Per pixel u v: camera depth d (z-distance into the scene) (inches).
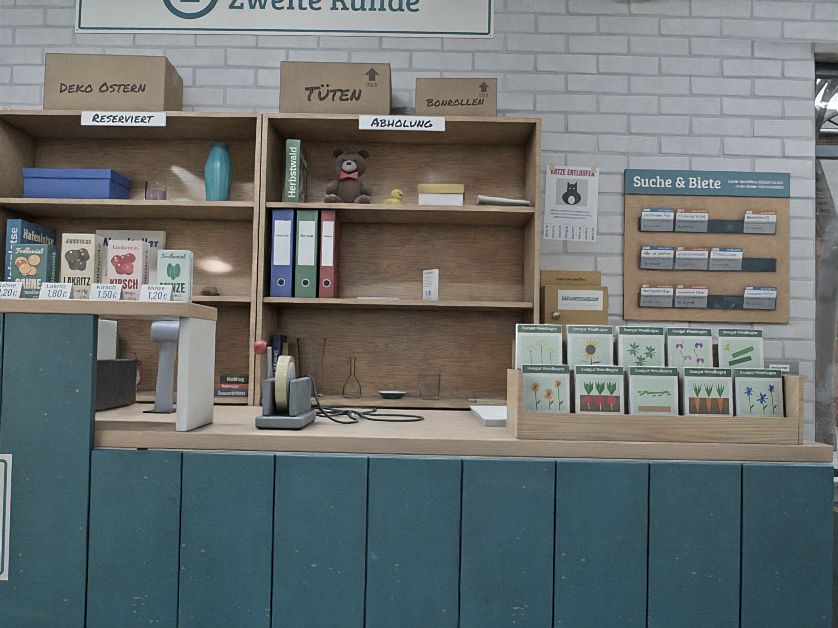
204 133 124.85
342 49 130.32
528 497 50.98
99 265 57.03
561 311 122.92
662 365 57.11
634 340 57.40
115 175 120.89
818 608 50.56
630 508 50.90
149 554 51.09
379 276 127.77
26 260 55.98
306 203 115.55
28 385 51.50
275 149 122.04
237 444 52.11
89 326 51.62
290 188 117.59
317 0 130.26
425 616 50.81
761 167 128.92
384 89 117.21
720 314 127.52
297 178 117.68
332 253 115.90
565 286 123.07
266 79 130.11
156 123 115.52
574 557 50.81
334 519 51.01
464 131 120.85
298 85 117.14
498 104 129.63
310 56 130.18
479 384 126.97
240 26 130.19
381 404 114.32
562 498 50.96
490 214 118.02
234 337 127.55
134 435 52.18
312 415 60.17
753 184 128.07
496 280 127.60
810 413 127.37
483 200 116.82
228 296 115.10
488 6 130.01
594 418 52.32
